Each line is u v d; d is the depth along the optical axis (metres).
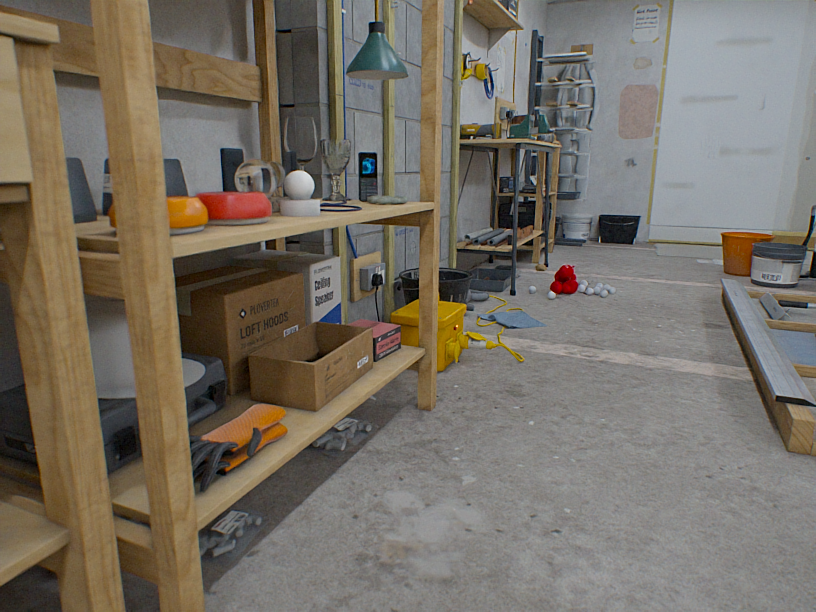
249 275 1.479
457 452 1.465
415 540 1.122
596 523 1.178
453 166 2.971
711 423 1.636
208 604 0.957
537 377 1.983
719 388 1.893
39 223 0.608
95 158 1.297
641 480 1.339
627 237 5.296
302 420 1.193
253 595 0.978
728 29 4.848
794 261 3.363
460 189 3.638
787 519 1.194
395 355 1.600
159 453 0.762
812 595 0.983
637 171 5.375
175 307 0.748
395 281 2.484
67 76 1.218
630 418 1.666
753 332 2.133
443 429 1.592
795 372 1.757
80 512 0.689
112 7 0.632
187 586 0.822
